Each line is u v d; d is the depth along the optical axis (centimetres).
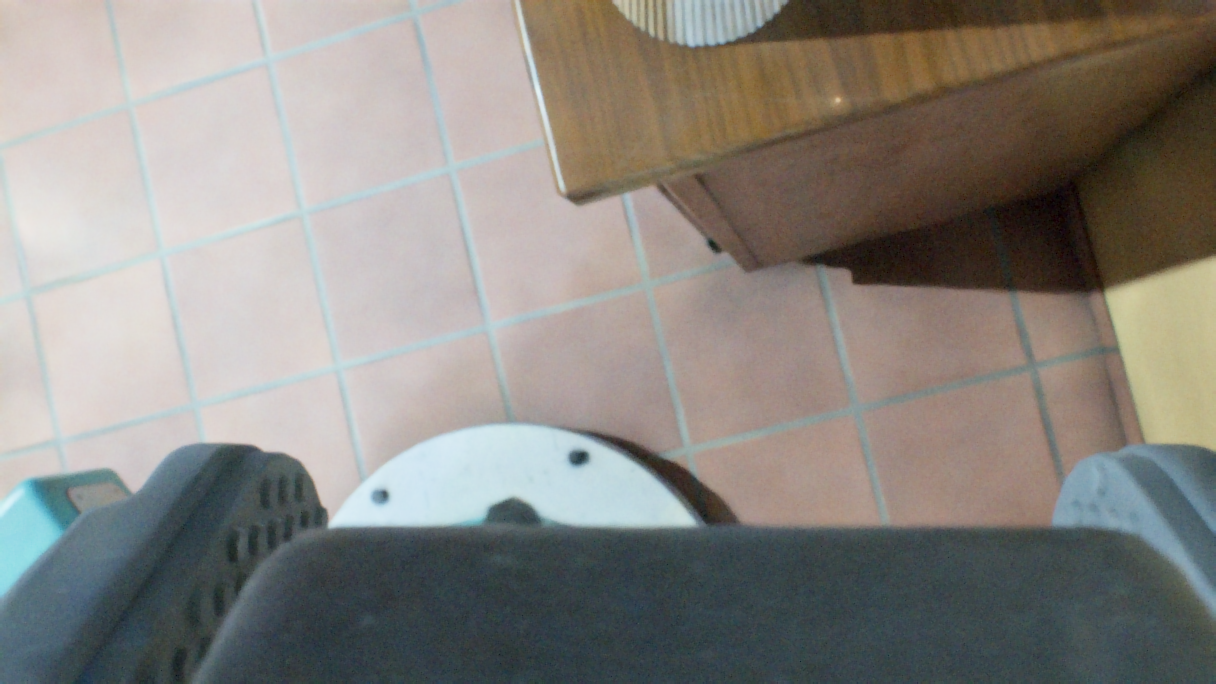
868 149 73.0
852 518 135.8
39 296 155.2
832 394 136.5
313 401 148.0
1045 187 118.1
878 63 55.8
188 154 151.8
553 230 142.9
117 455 152.7
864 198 94.2
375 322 146.7
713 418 138.9
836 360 136.5
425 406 145.3
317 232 148.4
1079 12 54.2
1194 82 82.8
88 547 9.1
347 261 147.5
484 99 144.8
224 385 150.2
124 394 152.7
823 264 137.0
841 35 56.1
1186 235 93.1
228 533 9.6
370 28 147.7
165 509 9.6
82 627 8.1
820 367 136.8
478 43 145.1
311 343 148.2
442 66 145.9
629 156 57.8
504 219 144.0
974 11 55.0
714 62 57.2
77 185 154.6
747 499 138.0
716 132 57.1
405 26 146.8
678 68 57.5
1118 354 124.3
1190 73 73.9
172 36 152.6
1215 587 8.5
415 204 146.1
